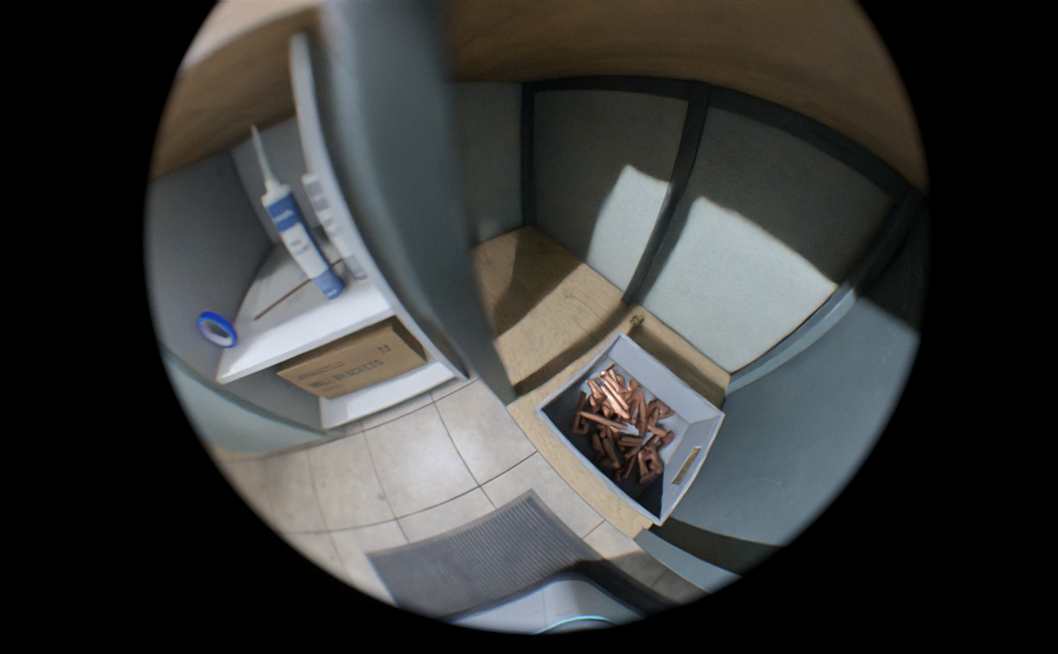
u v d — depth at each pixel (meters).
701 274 0.452
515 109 0.755
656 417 0.316
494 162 0.832
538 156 0.879
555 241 0.954
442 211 0.083
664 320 0.601
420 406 0.430
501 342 0.535
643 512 0.106
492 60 0.329
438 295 0.104
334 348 0.268
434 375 0.447
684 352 0.476
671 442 0.266
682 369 0.432
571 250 0.926
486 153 0.786
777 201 0.240
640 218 0.577
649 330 0.560
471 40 0.205
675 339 0.520
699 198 0.405
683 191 0.396
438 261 0.094
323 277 0.209
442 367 0.472
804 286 0.202
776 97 0.135
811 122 0.109
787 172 0.204
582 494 0.201
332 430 0.228
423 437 0.351
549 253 0.879
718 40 0.097
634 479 0.211
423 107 0.057
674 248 0.508
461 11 0.119
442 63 0.052
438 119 0.063
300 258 0.171
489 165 0.825
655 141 0.448
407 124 0.056
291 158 0.293
